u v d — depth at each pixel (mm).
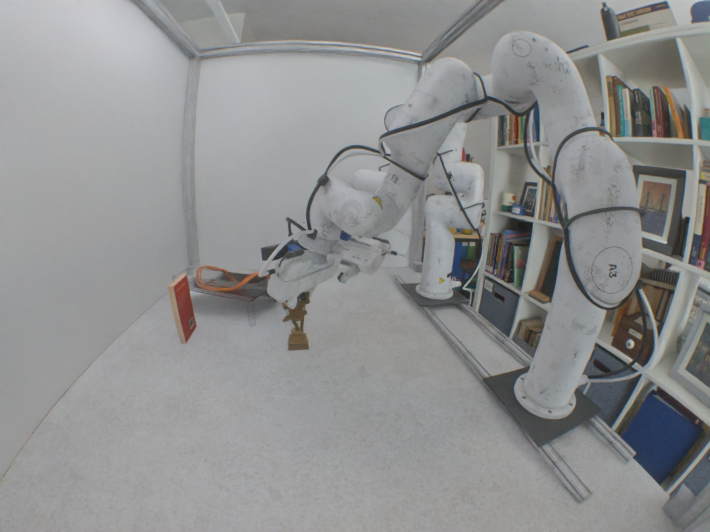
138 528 147
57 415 239
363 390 464
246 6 1382
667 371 438
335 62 922
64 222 339
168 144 771
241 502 233
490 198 1352
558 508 193
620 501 155
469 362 529
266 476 278
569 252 255
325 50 877
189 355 513
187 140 888
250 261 1110
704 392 263
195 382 435
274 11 1518
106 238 493
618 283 209
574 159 221
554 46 217
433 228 780
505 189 1340
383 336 651
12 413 142
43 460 147
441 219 764
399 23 1737
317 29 1875
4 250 182
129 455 244
